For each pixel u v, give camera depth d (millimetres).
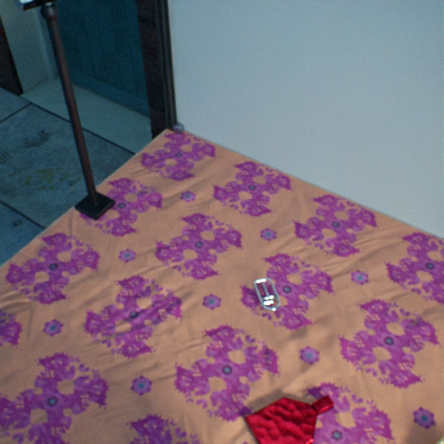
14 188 2541
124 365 954
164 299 1046
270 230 1162
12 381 935
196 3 1131
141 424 884
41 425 884
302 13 1012
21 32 2875
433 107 981
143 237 1150
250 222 1177
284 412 882
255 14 1069
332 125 1127
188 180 1265
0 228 2376
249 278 1078
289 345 979
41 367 952
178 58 1251
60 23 2874
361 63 1007
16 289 1063
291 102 1149
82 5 2692
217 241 1142
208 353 969
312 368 949
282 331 998
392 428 878
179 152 1332
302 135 1187
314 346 977
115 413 897
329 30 1003
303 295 1050
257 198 1226
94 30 2750
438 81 947
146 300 1044
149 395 917
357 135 1108
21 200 2489
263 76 1149
